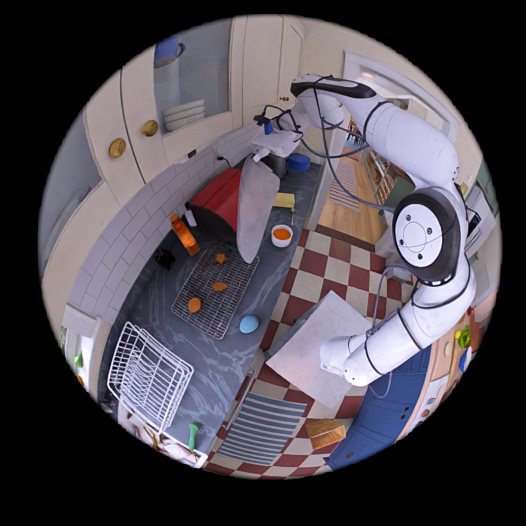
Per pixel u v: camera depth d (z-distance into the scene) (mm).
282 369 503
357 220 2263
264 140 387
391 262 1669
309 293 1582
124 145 129
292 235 826
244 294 636
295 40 305
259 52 251
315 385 454
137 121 138
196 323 546
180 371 414
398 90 1203
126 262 482
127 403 217
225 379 426
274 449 512
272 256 748
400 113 104
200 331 529
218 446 477
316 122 327
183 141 276
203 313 574
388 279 1680
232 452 436
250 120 494
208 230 787
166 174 566
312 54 473
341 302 677
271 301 625
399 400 408
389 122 125
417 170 127
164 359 429
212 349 493
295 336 588
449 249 78
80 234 112
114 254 409
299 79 213
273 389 1007
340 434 480
